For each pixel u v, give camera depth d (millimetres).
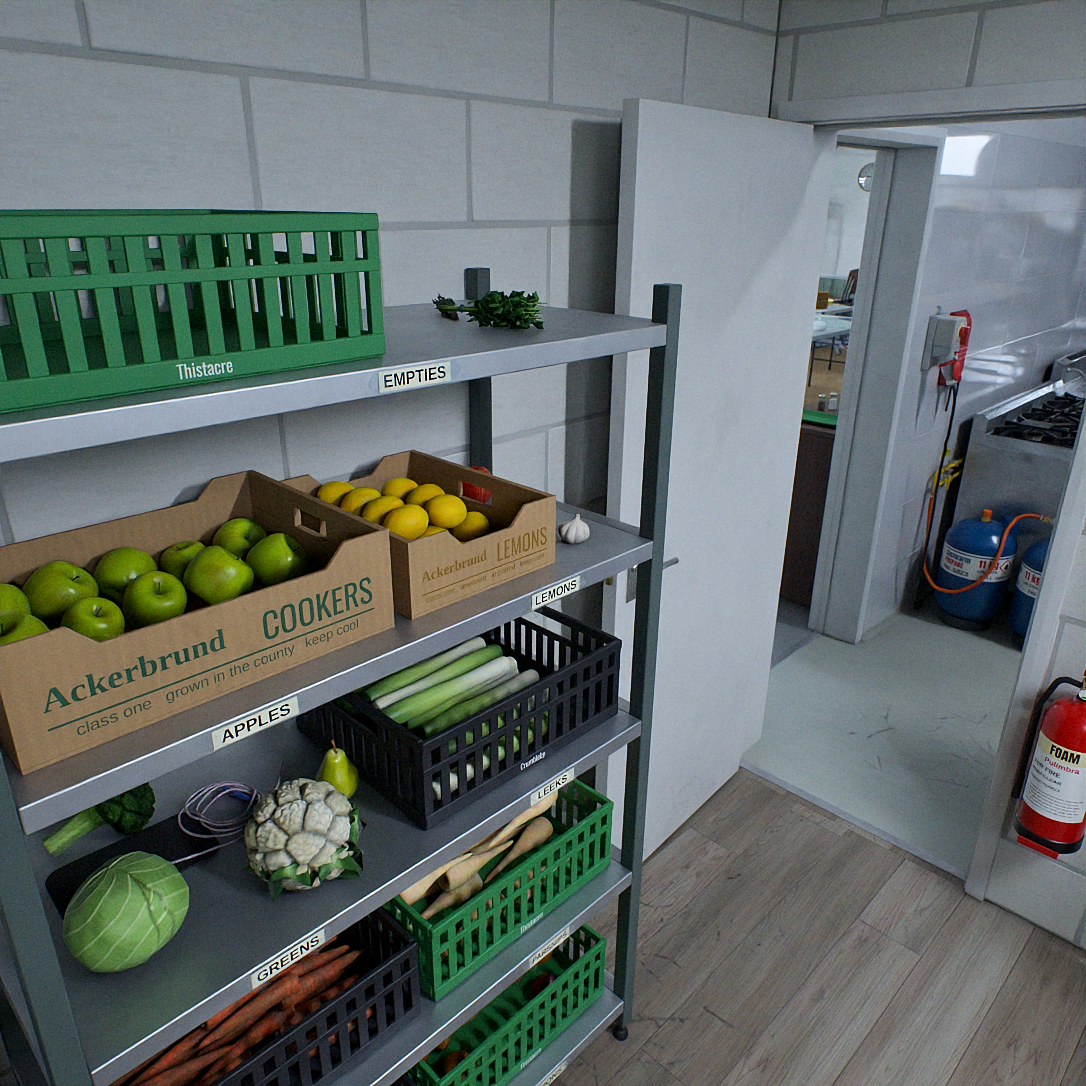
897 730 3188
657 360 1409
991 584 3805
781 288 2282
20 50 1087
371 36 1416
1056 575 2049
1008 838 2323
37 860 1297
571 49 1728
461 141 1600
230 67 1273
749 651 2752
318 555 1286
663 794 2523
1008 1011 2082
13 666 852
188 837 1340
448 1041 1802
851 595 3745
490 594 1305
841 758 3025
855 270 10712
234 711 1003
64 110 1137
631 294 1773
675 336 1399
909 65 2000
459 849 1359
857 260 11146
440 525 1396
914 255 3192
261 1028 1388
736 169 1961
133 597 1129
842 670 3594
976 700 3384
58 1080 954
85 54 1138
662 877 2486
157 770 938
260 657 1057
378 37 1426
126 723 955
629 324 1367
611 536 1535
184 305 868
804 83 2183
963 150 3210
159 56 1201
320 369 988
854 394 3485
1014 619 3765
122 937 1050
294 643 1088
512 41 1620
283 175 1373
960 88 1926
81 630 1064
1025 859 2303
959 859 2563
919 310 3321
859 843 2624
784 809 2769
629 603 2088
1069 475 1985
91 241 789
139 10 1167
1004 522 3896
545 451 2001
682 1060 1958
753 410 2338
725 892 2434
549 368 1934
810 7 2124
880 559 3750
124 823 1292
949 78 1949
